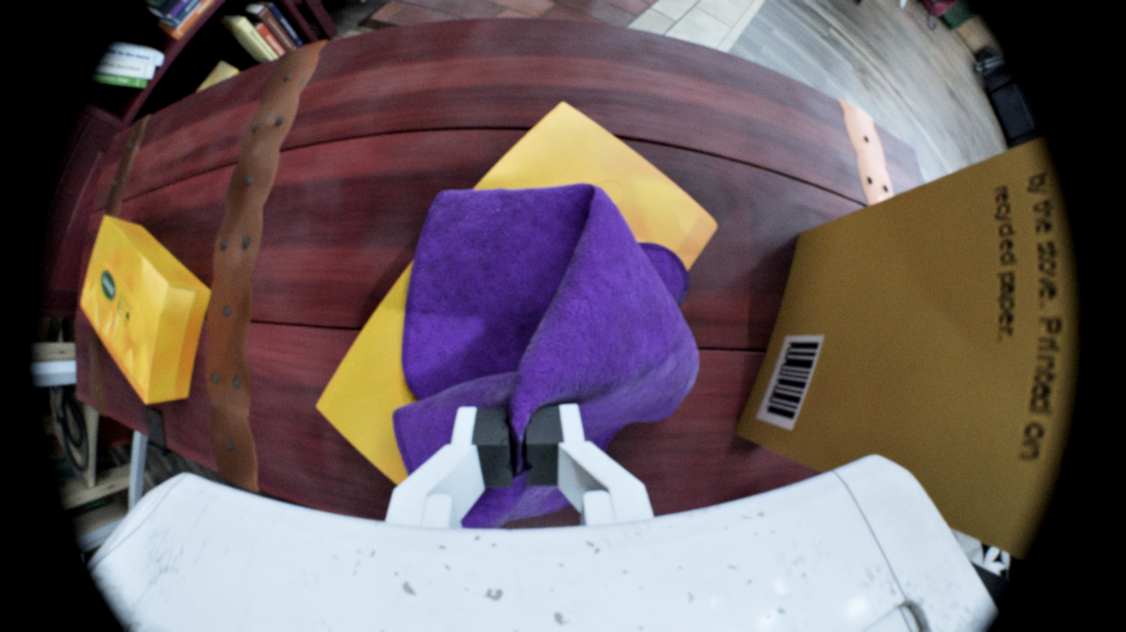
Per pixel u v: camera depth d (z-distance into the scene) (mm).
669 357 134
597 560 51
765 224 218
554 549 53
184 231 190
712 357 212
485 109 208
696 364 154
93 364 170
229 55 594
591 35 215
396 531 54
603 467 80
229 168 194
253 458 190
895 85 859
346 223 201
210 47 505
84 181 240
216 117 193
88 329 171
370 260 202
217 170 193
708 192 216
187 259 190
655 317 129
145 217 184
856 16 870
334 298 199
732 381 213
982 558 281
